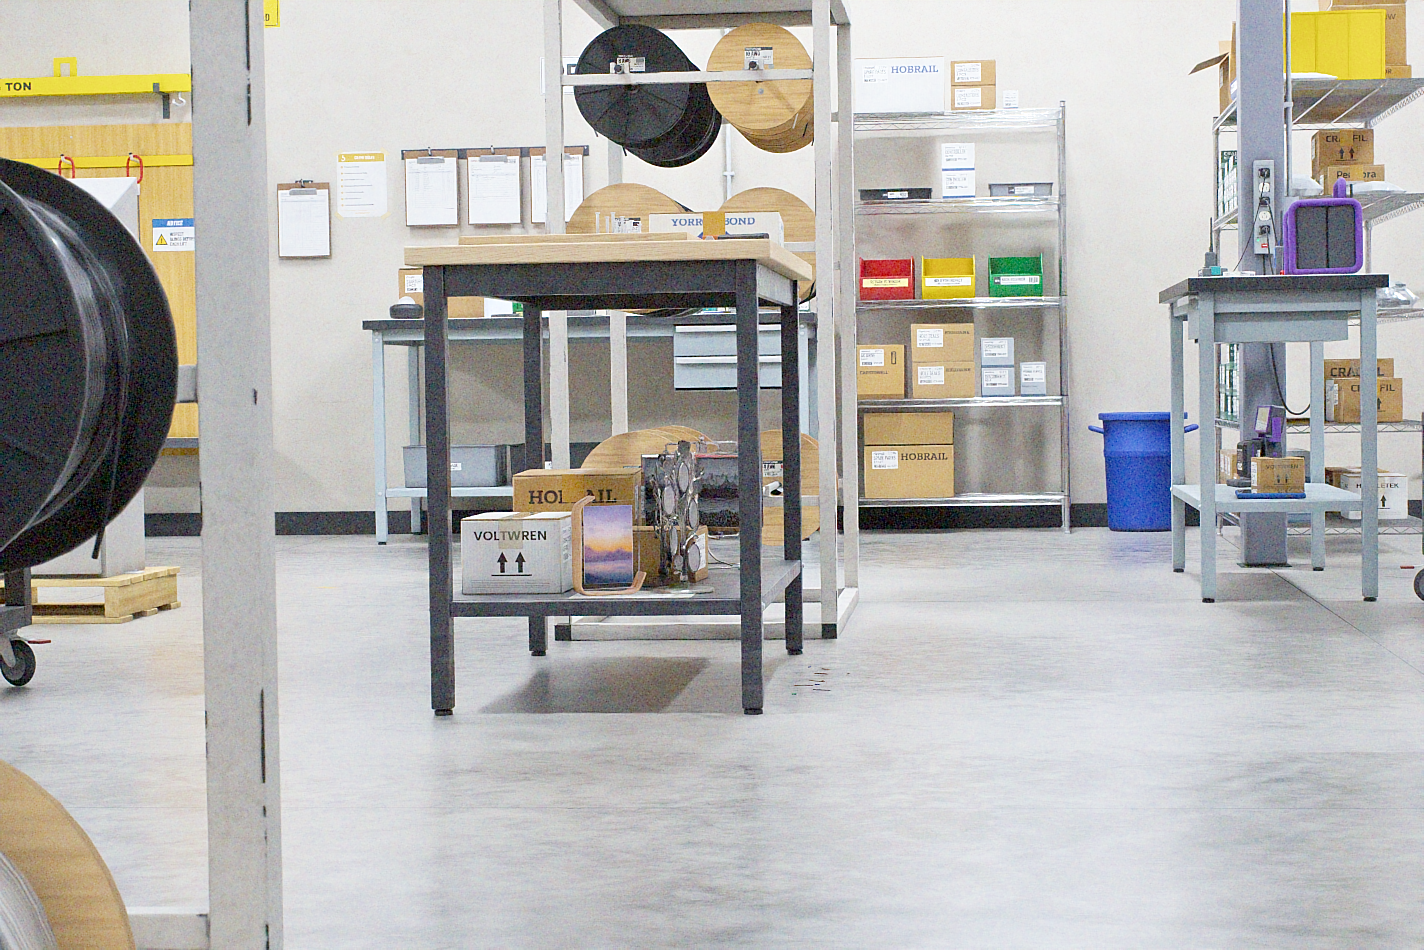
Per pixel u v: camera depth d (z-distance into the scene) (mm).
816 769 4350
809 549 9985
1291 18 9055
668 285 5067
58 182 1682
